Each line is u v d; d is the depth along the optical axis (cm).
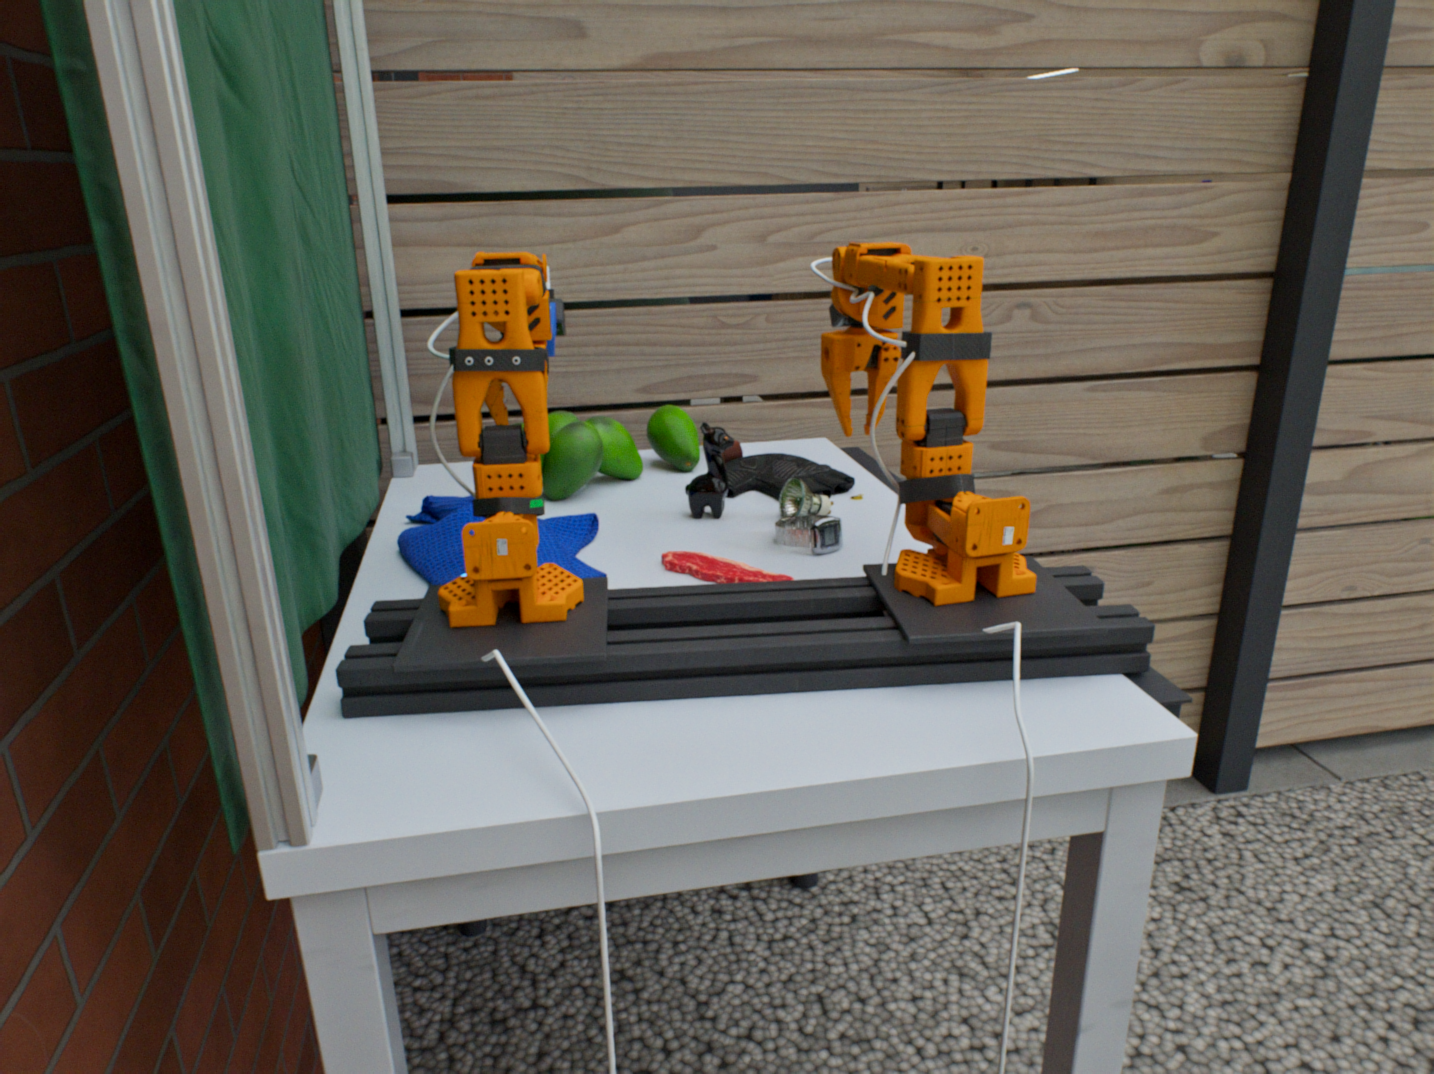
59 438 67.1
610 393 148.6
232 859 95.7
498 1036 139.7
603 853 63.0
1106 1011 77.3
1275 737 195.4
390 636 80.2
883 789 65.3
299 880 59.7
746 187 571.0
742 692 74.7
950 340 79.3
